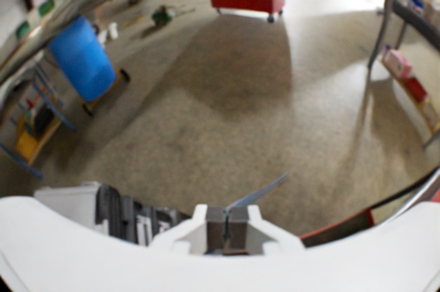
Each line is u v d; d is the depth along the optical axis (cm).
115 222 30.8
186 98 150.1
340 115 120.3
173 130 131.7
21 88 90.0
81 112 164.7
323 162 101.6
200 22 250.9
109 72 161.0
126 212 36.1
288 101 134.6
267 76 154.5
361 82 138.5
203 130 128.3
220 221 7.0
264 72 158.2
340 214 79.8
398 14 84.8
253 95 142.6
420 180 32.0
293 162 105.2
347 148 103.7
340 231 63.7
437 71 138.9
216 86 154.2
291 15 240.2
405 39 200.1
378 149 97.6
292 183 97.4
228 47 191.6
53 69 304.7
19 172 121.7
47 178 114.9
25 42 200.3
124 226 34.2
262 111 131.9
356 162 96.4
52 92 163.1
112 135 136.8
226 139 121.6
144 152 123.0
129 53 226.1
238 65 168.7
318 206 86.1
